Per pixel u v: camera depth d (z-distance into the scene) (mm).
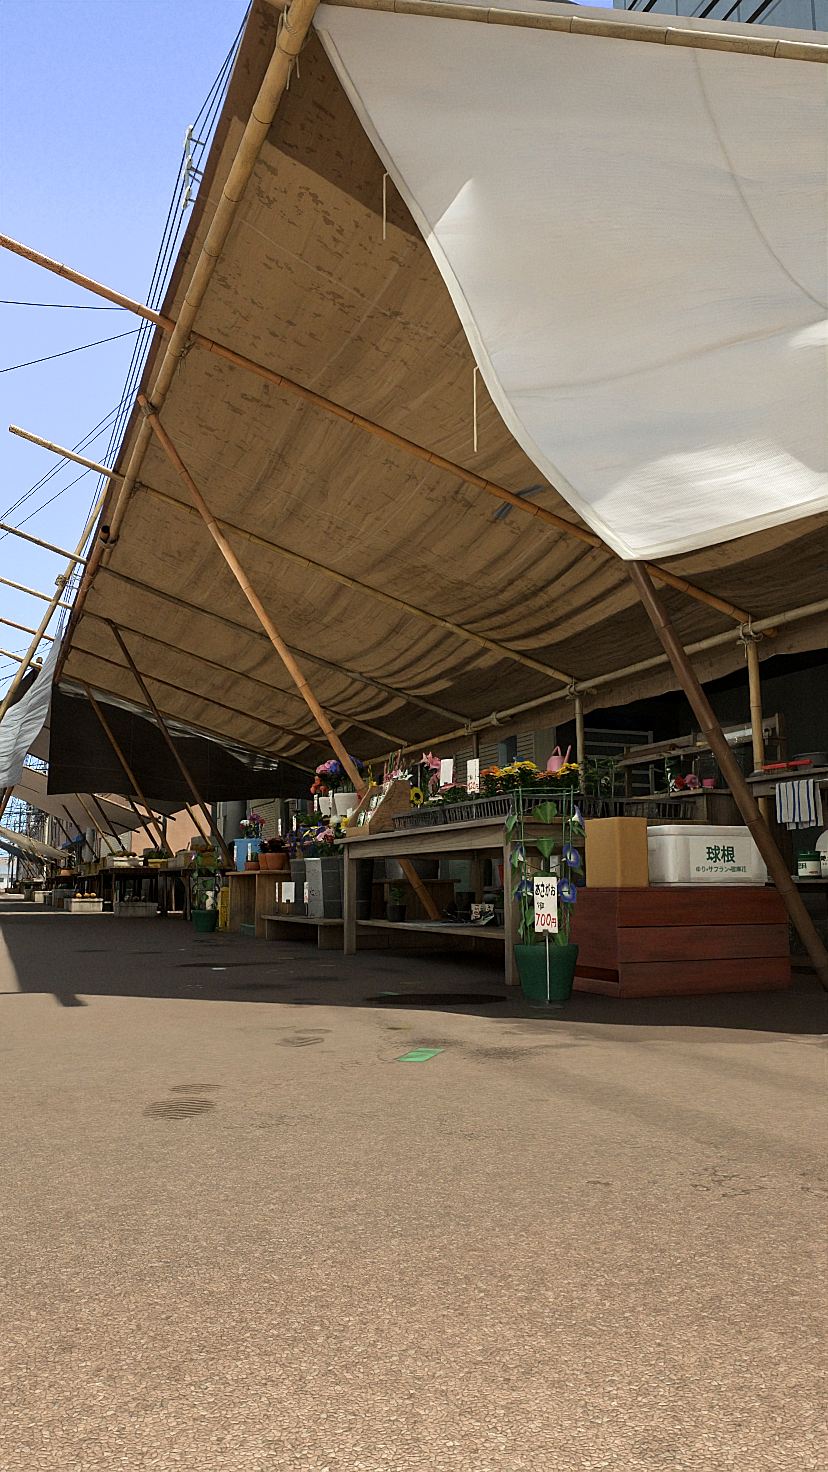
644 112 2388
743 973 2978
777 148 2284
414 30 2598
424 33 2588
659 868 3023
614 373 2478
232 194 3338
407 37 2611
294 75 2959
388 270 3538
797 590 4842
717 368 2327
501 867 7609
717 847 3035
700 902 2950
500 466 4620
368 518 5406
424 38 2591
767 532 4403
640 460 2364
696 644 5686
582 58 2433
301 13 2649
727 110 2318
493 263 2588
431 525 5275
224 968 3880
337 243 3490
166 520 6320
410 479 4948
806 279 2255
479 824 3372
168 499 6027
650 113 2384
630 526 2334
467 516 5107
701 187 2345
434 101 2603
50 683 8352
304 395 4537
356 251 3498
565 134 2449
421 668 7454
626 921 2842
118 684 10841
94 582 7911
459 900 4686
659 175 2372
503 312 2605
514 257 2553
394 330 3826
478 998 2819
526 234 2520
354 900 4678
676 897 2919
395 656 7344
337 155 3162
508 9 2484
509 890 3217
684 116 2356
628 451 2391
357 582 6421
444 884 5264
